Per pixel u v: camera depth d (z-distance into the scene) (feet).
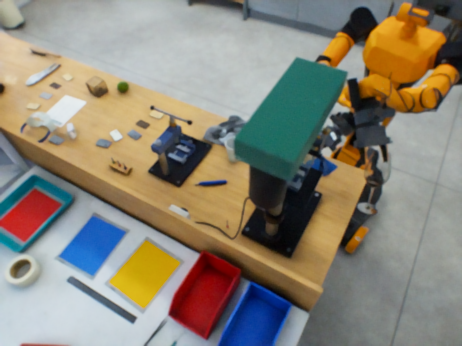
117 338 3.872
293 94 2.824
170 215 4.070
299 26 12.549
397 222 7.844
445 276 7.065
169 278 4.263
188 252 4.460
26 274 4.195
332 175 5.104
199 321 3.934
